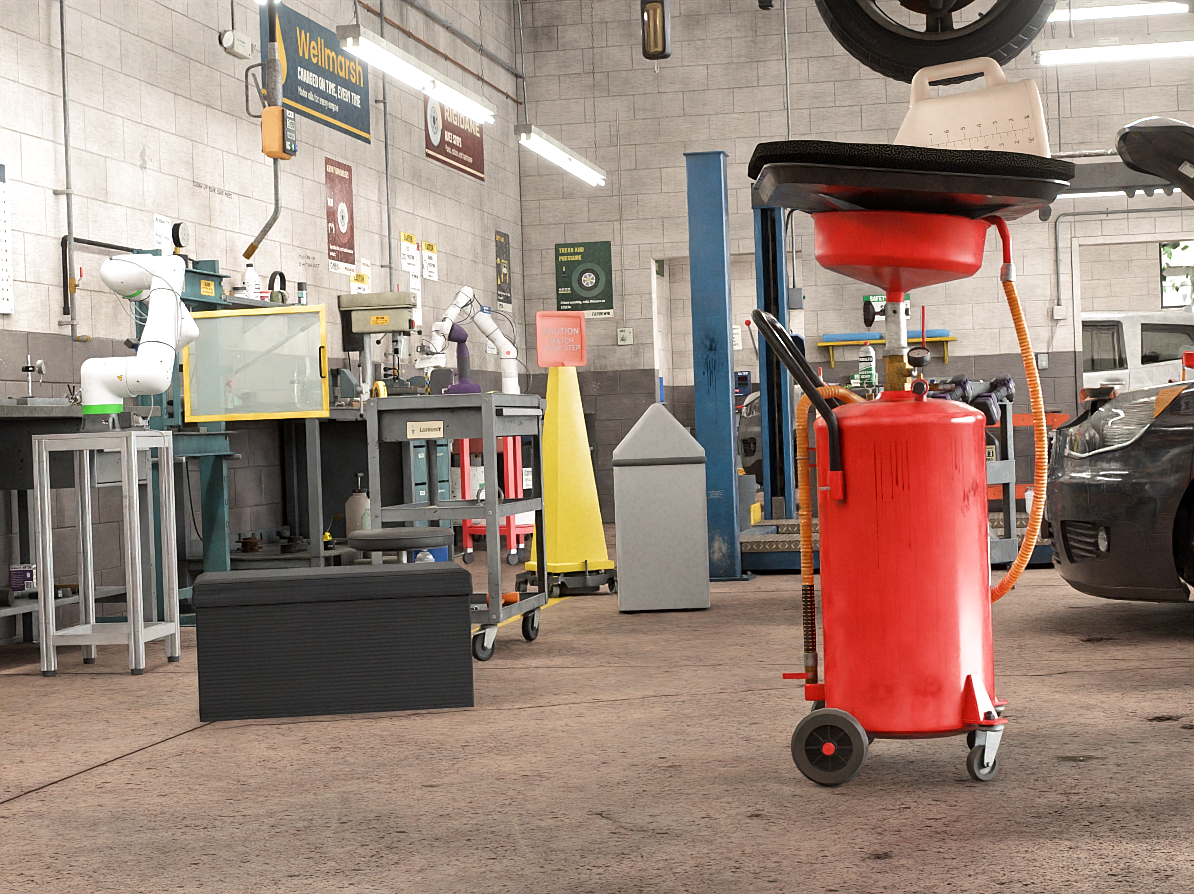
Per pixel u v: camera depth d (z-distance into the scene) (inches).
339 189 483.02
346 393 378.77
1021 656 254.16
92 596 285.28
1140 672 234.25
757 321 171.81
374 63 371.90
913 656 168.57
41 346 331.69
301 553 383.37
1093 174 484.53
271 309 332.38
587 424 640.11
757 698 224.37
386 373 505.59
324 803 169.12
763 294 499.59
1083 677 231.76
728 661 260.52
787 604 339.24
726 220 397.79
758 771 177.15
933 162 162.58
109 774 187.91
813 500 646.53
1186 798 157.40
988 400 340.79
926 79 174.36
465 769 183.83
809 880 134.20
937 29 209.61
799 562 403.58
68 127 337.59
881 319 641.44
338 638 223.42
